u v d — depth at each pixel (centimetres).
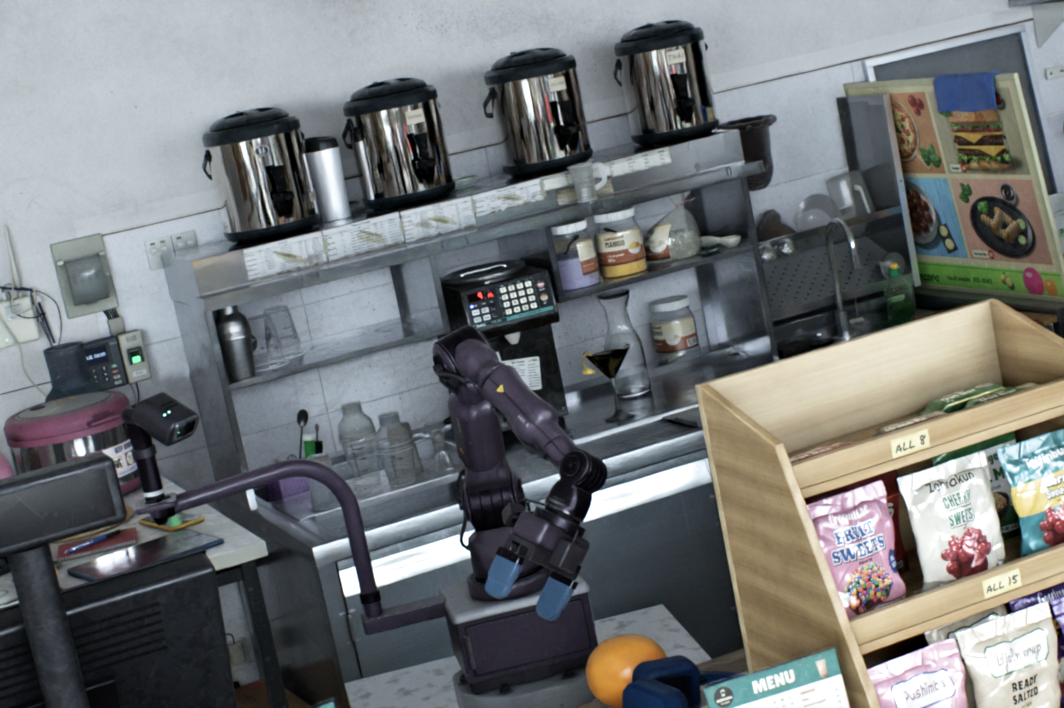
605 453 453.1
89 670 207.5
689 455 445.5
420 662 424.2
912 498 219.4
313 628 429.7
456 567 425.6
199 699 215.0
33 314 462.3
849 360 231.3
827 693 206.7
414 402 504.6
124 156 470.2
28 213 462.6
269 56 481.9
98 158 467.9
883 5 548.8
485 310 466.4
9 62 457.9
